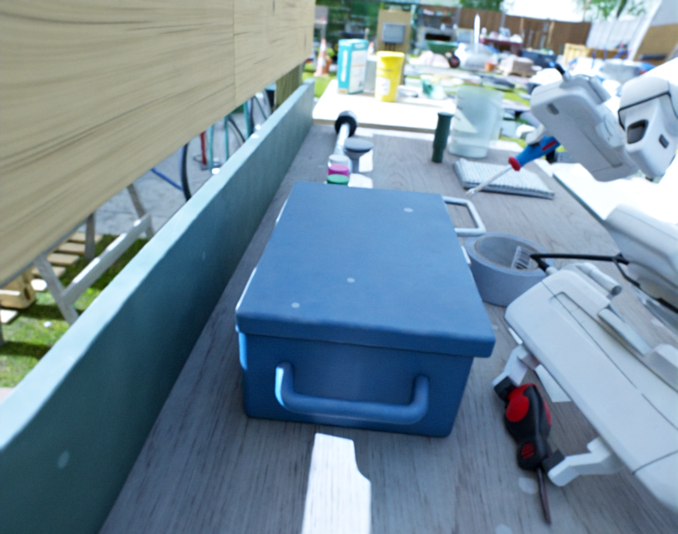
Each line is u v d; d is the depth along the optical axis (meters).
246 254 0.575
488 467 0.325
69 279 2.009
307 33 1.003
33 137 0.188
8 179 0.177
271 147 0.685
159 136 0.316
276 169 0.745
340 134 1.037
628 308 0.528
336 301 0.311
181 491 0.291
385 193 0.504
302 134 1.034
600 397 0.294
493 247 0.577
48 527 0.217
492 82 9.568
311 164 0.922
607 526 0.291
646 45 10.375
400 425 0.340
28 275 1.753
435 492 0.305
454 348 0.293
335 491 0.301
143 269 0.307
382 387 0.321
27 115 0.184
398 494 0.302
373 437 0.342
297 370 0.319
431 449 0.336
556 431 0.358
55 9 0.196
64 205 0.216
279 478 0.306
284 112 0.784
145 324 0.306
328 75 8.739
